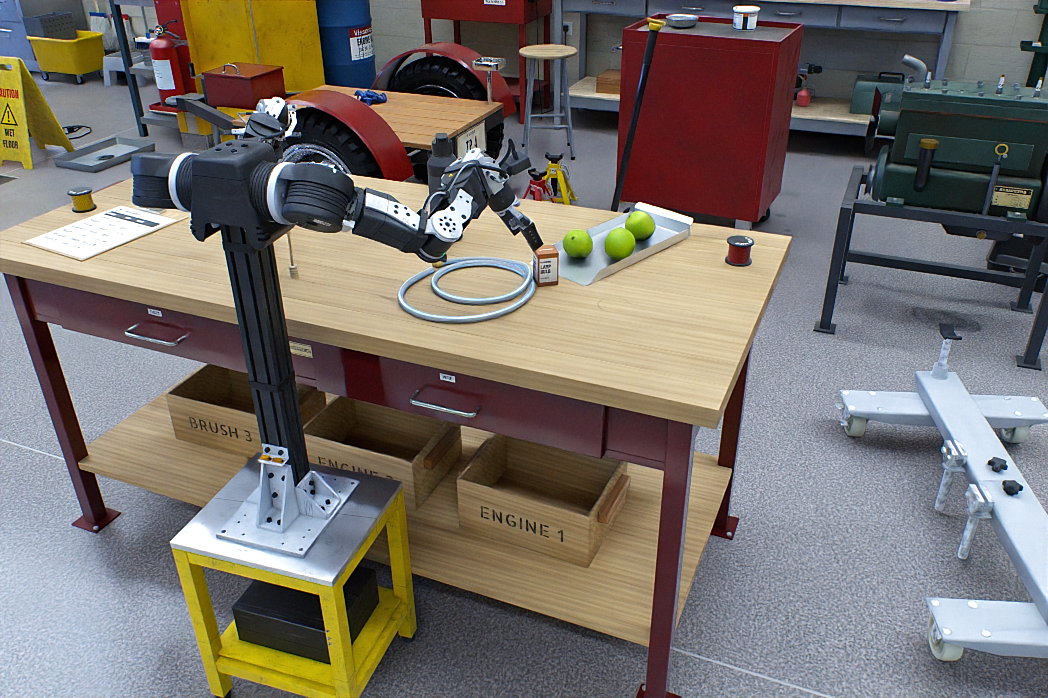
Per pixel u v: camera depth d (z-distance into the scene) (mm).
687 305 1801
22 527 2524
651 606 1945
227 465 2401
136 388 3164
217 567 1767
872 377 3180
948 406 2655
